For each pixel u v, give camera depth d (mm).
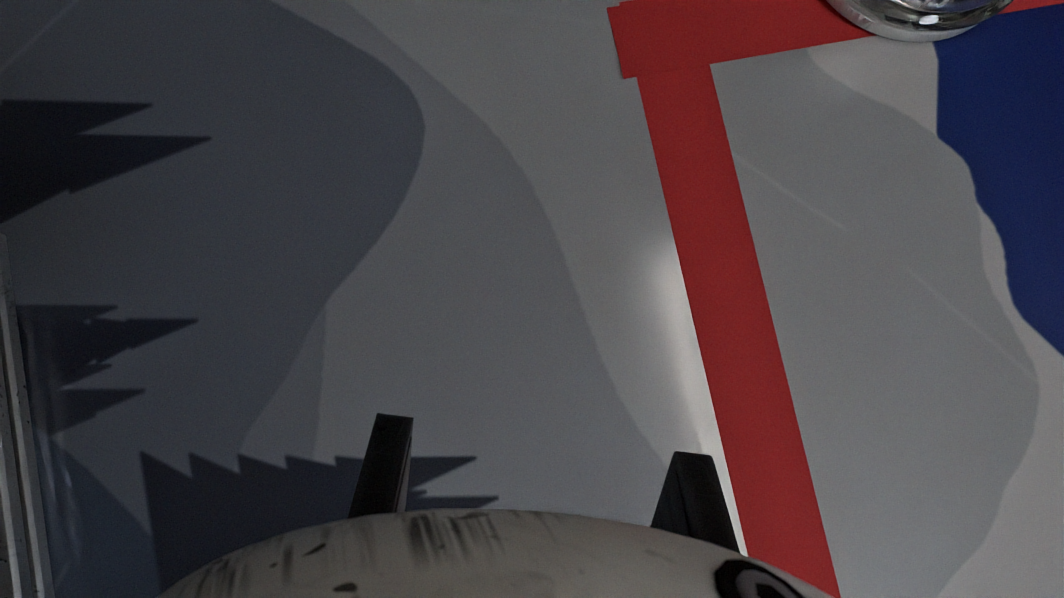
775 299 278
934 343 280
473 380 265
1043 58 300
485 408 264
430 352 265
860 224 284
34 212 262
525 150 278
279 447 257
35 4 272
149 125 269
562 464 263
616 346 271
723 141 284
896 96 293
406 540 56
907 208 286
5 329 248
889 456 272
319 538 59
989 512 272
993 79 297
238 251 265
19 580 227
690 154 283
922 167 289
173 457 254
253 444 257
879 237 284
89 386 255
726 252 278
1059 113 297
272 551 59
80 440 253
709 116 285
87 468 251
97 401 255
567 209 276
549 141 280
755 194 283
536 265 273
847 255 282
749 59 290
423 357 265
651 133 283
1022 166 292
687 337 273
